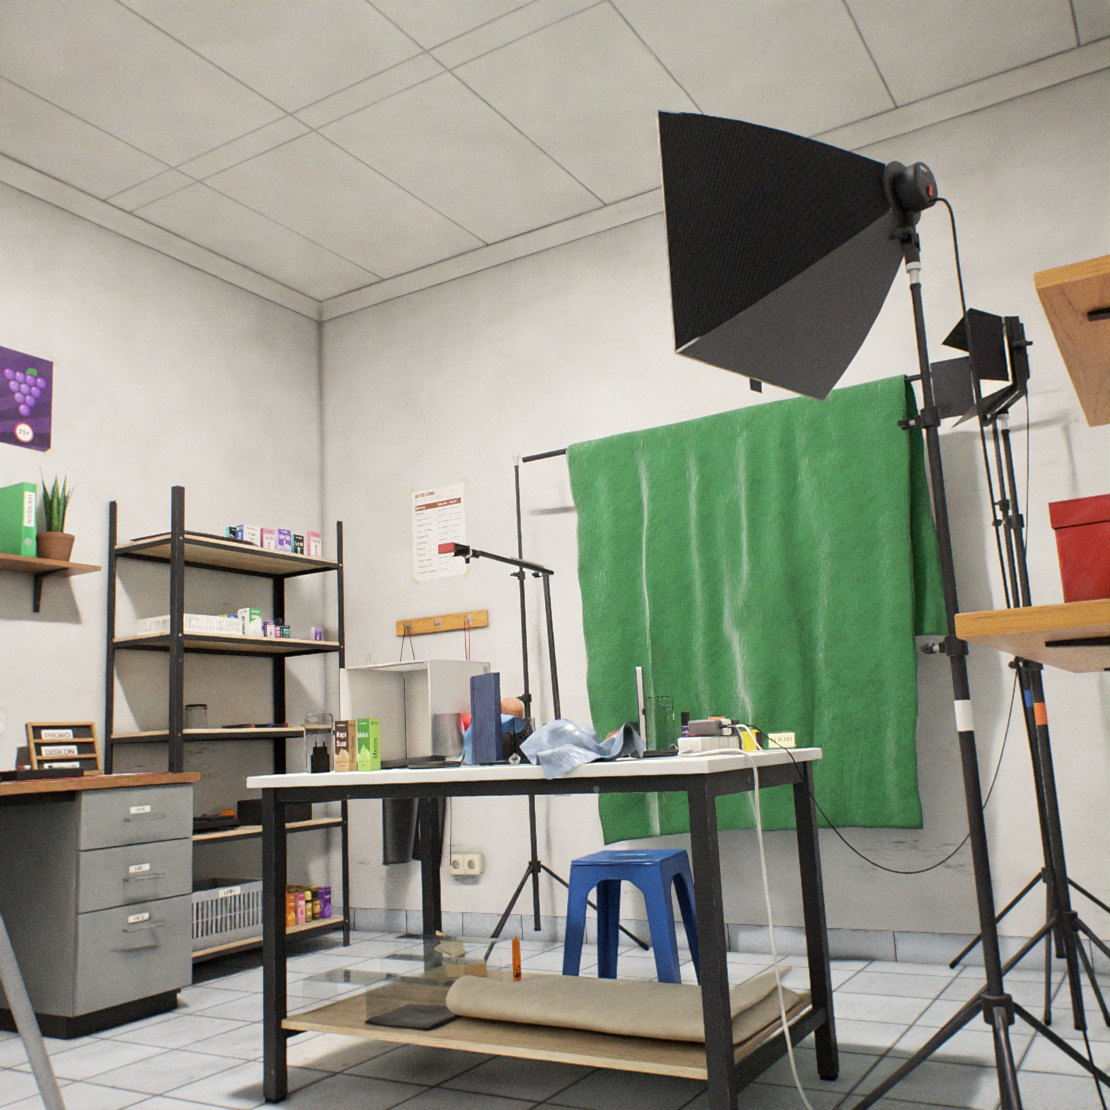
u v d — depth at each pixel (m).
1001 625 0.747
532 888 4.364
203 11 3.208
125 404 4.297
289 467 5.056
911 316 3.842
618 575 3.987
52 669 3.872
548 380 4.620
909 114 3.896
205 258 4.726
